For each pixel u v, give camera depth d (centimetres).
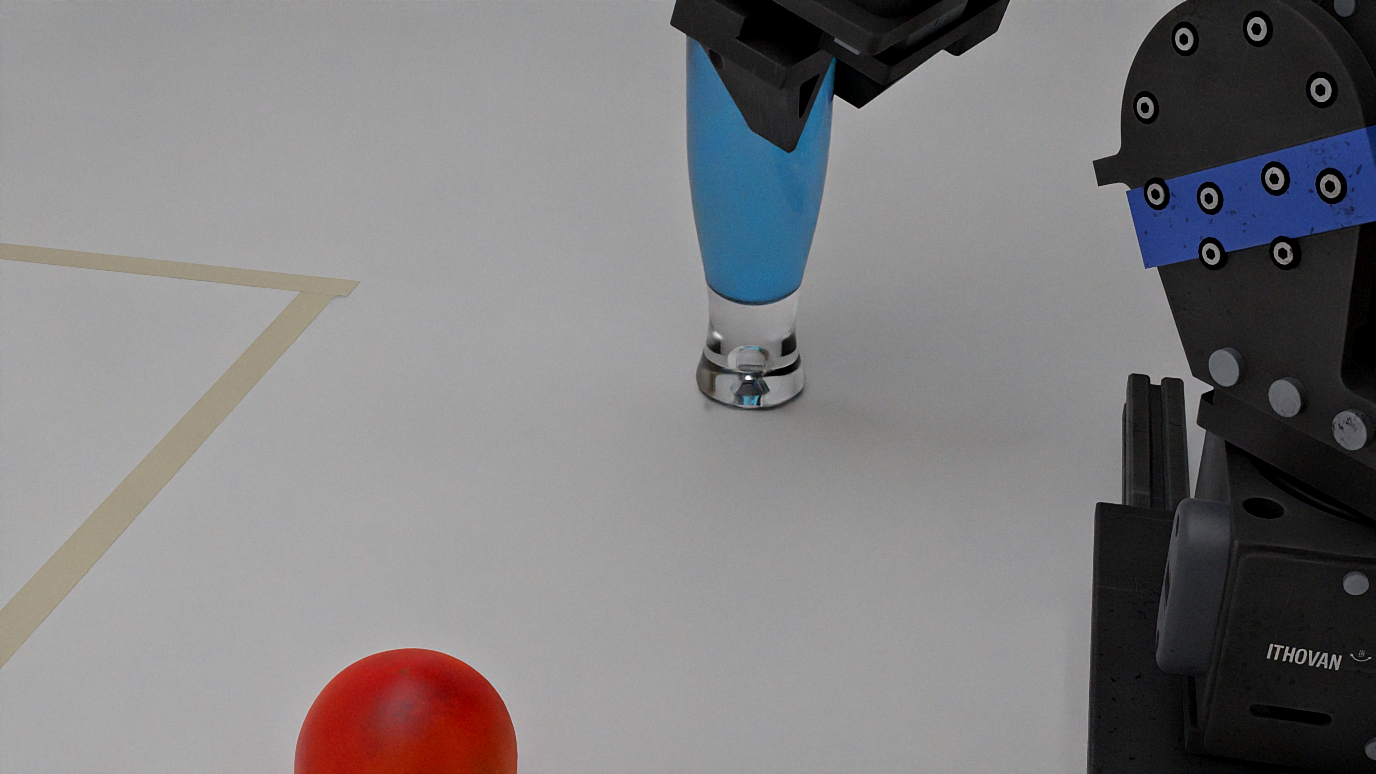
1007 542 59.9
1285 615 43.7
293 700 52.0
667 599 56.7
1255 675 44.7
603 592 57.0
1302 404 43.4
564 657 54.0
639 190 86.8
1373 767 45.2
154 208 84.0
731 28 56.2
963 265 79.6
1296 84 41.4
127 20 109.9
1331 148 41.0
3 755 49.7
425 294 76.2
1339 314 42.1
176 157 89.8
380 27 109.3
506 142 92.3
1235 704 45.2
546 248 80.6
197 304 75.0
